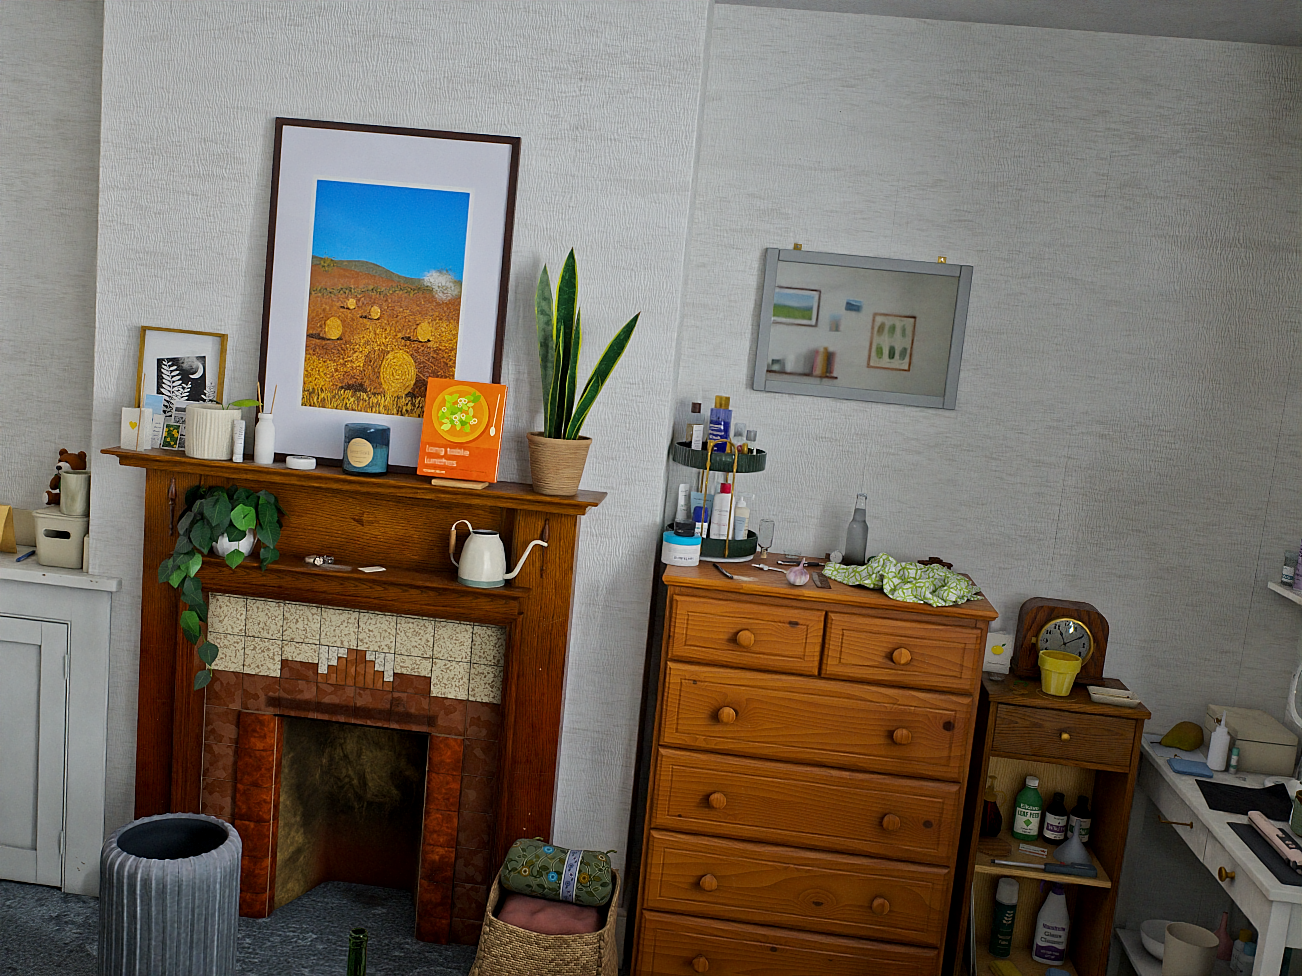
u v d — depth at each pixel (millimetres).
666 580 3018
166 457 3137
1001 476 3366
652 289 3151
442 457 3124
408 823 3689
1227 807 2889
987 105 3238
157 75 3196
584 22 3076
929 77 3243
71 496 3390
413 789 3658
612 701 3310
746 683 3042
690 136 3090
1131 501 3342
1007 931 3431
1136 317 3276
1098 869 3263
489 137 3118
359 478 3097
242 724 3397
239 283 3251
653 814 3115
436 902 3414
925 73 3242
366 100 3154
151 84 3201
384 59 3136
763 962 3137
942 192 3279
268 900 3483
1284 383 3263
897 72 3248
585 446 3090
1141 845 3469
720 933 3137
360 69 3145
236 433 3147
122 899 2704
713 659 3041
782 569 3215
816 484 3417
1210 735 3315
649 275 3146
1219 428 3294
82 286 3539
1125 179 3231
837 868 3084
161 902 2701
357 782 3672
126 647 3422
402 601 3215
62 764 3469
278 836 3500
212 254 3247
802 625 3010
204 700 3407
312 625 3351
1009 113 3236
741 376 3396
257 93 3178
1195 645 3378
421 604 3210
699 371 3405
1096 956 3250
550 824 3294
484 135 3119
